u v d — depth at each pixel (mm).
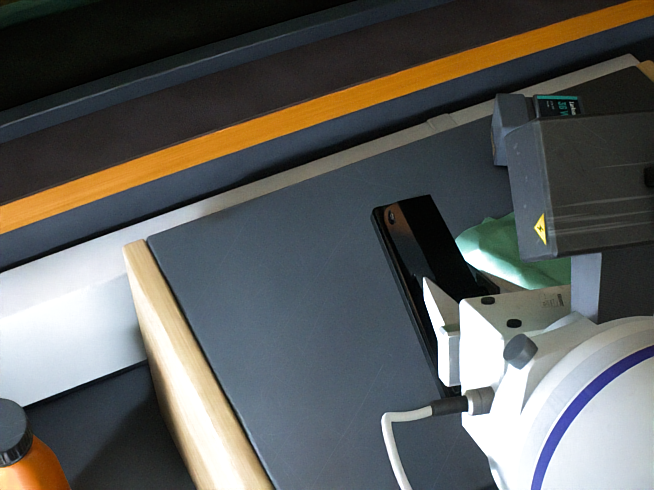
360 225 773
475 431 421
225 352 692
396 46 889
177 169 824
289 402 665
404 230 555
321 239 764
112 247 818
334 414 658
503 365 381
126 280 803
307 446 642
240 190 862
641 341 314
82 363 847
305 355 691
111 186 802
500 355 381
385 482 624
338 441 644
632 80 897
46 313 784
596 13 939
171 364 719
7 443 674
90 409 939
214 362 687
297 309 718
